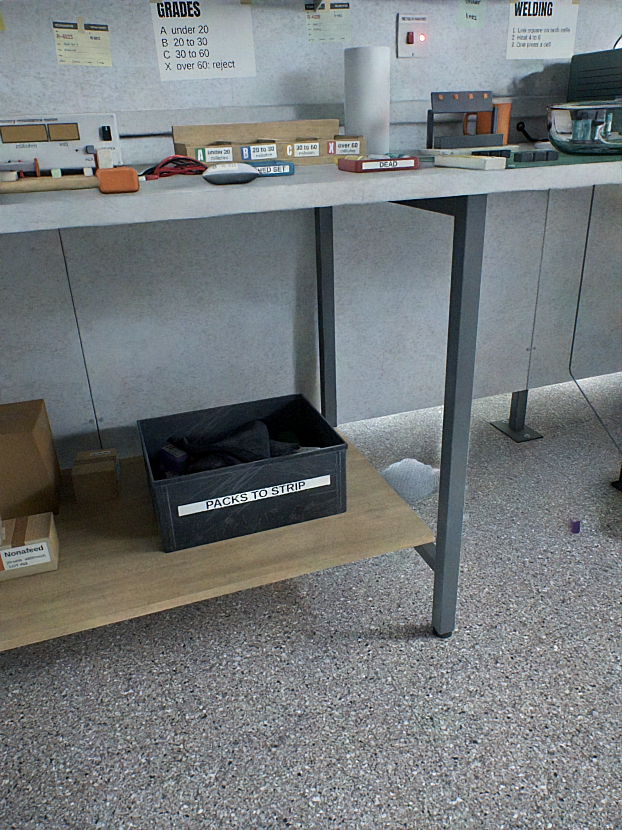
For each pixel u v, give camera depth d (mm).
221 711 1169
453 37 1526
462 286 1003
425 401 1949
